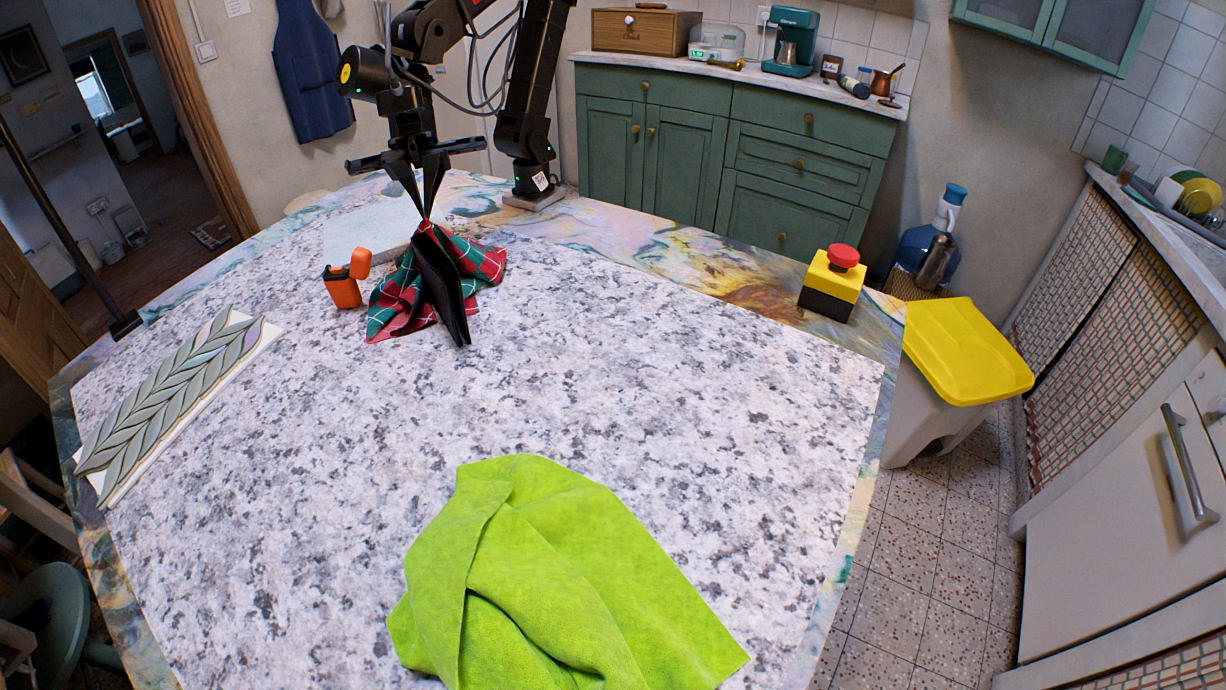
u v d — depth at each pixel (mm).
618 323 525
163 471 370
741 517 358
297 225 748
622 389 455
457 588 275
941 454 1317
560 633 266
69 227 2199
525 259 623
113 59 5203
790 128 1432
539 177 708
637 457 400
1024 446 1261
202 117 1341
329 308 556
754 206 1715
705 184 1775
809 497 369
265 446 400
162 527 327
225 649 262
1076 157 1172
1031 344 1402
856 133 1315
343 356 491
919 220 1737
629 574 320
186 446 394
